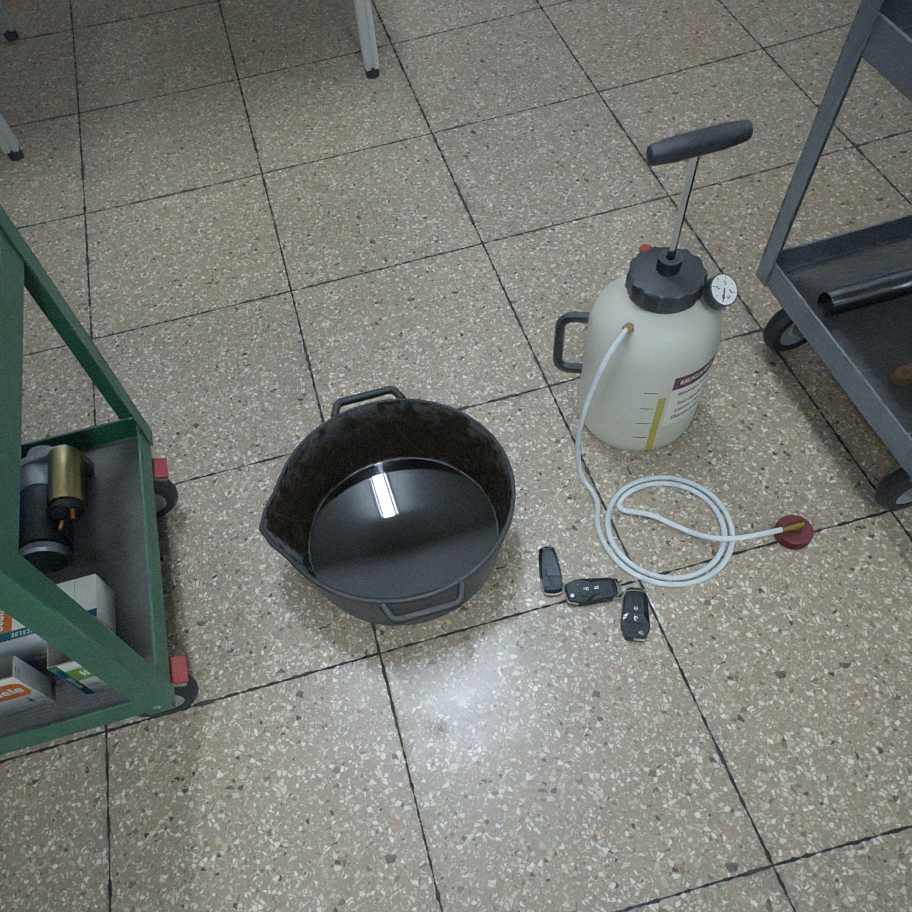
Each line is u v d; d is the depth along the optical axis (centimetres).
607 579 109.8
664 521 114.3
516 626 108.8
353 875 93.9
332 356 139.0
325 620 111.8
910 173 150.6
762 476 118.2
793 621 105.8
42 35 206.6
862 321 115.0
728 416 124.6
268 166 170.3
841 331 114.3
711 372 129.6
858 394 106.4
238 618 113.2
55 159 177.8
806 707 99.7
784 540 110.6
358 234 155.9
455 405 130.7
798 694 100.6
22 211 168.7
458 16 195.7
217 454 129.5
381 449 123.2
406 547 116.5
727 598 108.3
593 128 167.3
